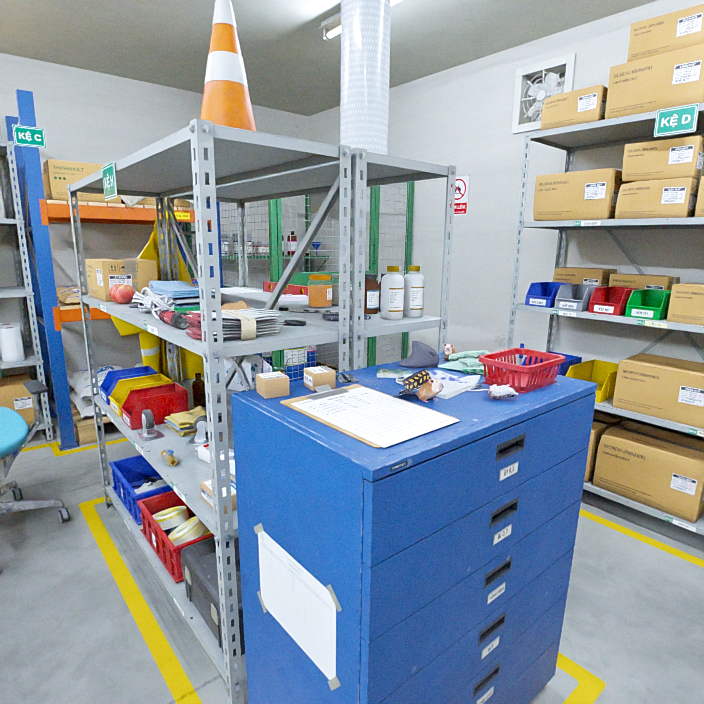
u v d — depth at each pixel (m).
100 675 1.488
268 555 1.079
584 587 1.922
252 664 1.257
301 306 1.901
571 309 2.477
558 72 2.976
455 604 0.987
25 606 1.766
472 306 3.560
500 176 3.230
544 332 3.144
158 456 1.667
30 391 2.093
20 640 1.611
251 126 1.230
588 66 2.697
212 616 1.455
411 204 3.818
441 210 3.655
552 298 2.575
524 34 2.836
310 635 0.978
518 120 3.050
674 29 1.987
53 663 1.525
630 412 2.300
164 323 1.450
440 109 3.528
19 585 1.876
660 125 2.026
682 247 2.473
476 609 1.051
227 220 4.428
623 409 2.341
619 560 2.093
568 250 2.944
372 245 3.635
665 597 1.865
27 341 3.564
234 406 1.108
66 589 1.863
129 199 3.108
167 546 1.790
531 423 1.051
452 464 0.883
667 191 2.072
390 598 0.838
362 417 0.962
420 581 0.888
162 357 2.673
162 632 1.666
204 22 2.741
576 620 1.748
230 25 1.179
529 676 1.332
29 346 3.566
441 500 0.882
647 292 2.398
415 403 1.066
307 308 1.843
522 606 1.207
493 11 2.565
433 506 0.869
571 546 1.344
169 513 2.059
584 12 2.544
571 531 1.322
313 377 1.132
